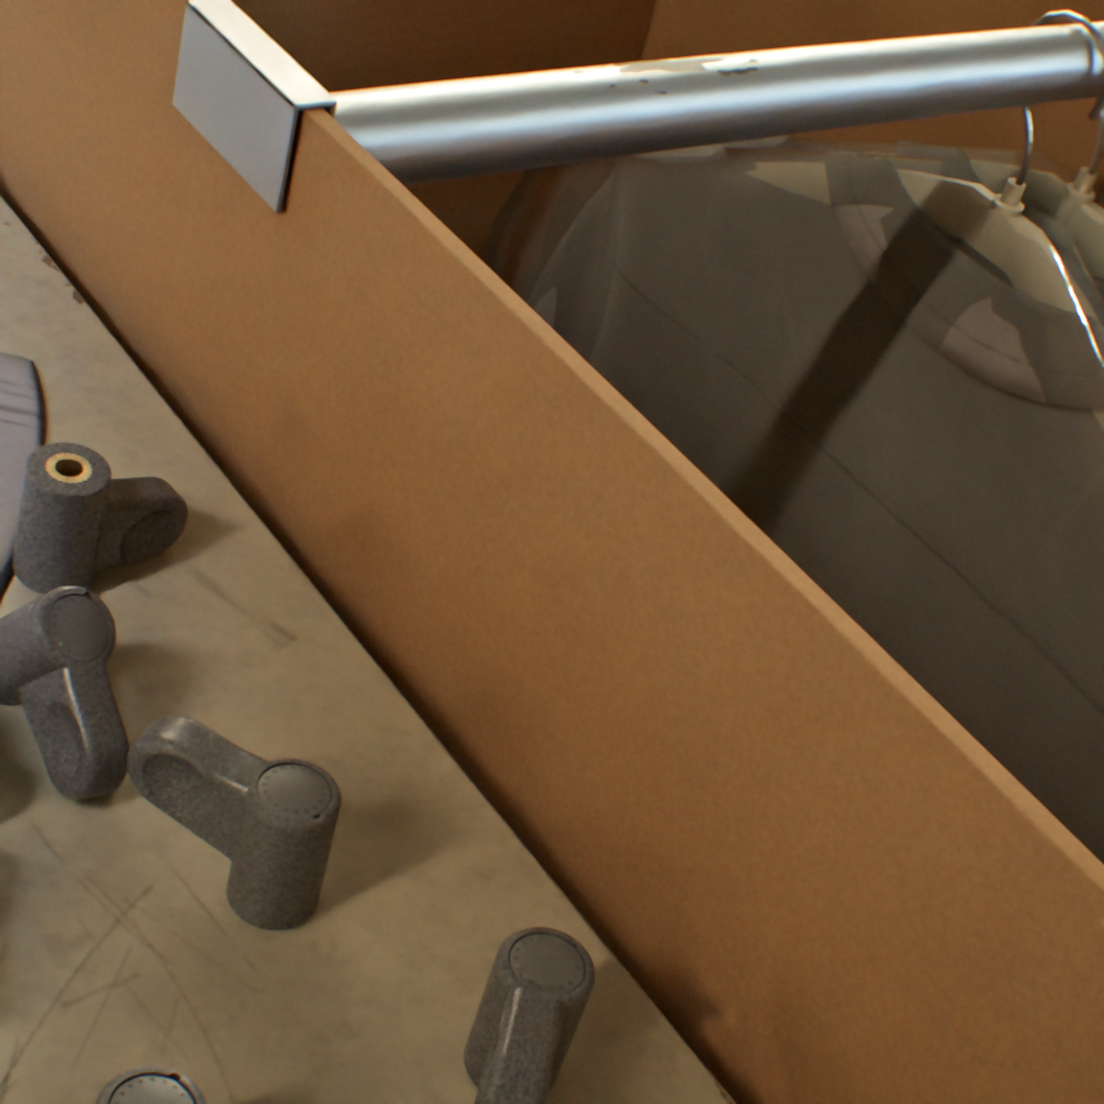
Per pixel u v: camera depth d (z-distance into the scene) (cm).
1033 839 35.3
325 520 53.3
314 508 53.6
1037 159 89.0
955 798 36.6
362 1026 40.8
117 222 59.4
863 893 39.3
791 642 39.3
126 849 42.9
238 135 51.7
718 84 61.1
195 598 49.6
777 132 63.7
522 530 46.0
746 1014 43.3
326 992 41.2
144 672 47.2
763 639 40.0
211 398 57.0
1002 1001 36.8
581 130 58.2
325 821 40.4
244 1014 40.3
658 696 43.2
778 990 42.2
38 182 63.5
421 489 49.1
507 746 48.6
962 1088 38.2
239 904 41.9
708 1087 41.6
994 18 89.1
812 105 63.6
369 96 54.4
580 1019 42.2
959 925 37.3
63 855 42.4
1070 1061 35.7
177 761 41.0
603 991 43.0
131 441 53.9
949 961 37.7
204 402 57.4
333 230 49.6
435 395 47.6
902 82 65.8
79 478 46.5
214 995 40.5
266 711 47.2
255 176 51.5
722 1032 44.1
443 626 49.7
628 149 60.0
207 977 40.8
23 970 39.8
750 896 42.2
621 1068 41.5
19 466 51.6
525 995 38.0
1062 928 35.2
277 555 51.6
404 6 96.7
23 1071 38.0
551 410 44.0
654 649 43.0
